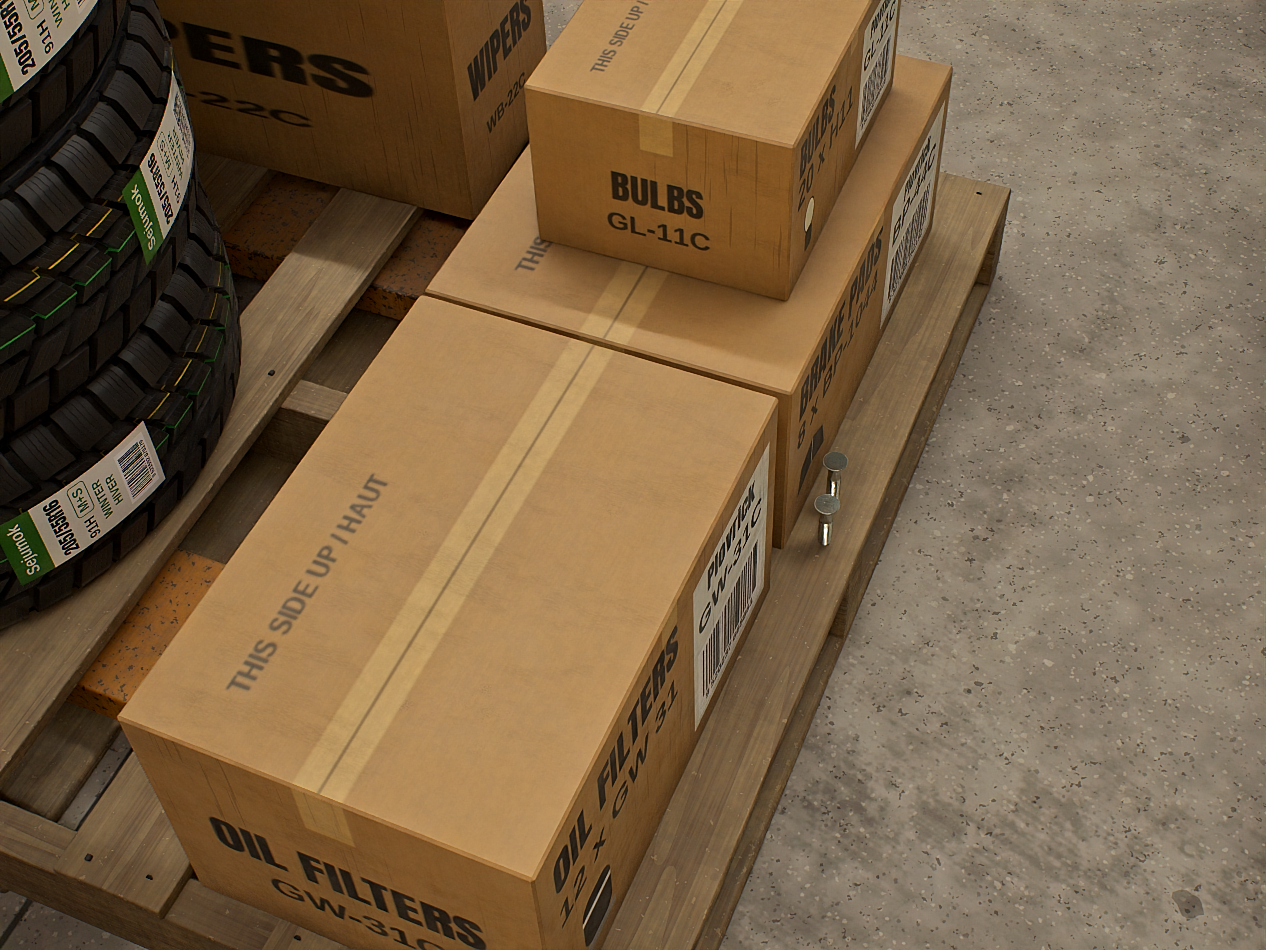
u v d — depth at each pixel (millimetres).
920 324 1631
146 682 1114
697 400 1255
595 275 1402
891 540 1618
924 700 1504
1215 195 1912
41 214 1202
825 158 1361
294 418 1622
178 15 1692
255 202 1849
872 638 1548
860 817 1433
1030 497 1645
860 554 1472
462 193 1723
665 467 1215
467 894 1071
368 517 1195
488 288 1397
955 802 1438
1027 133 1993
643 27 1350
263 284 1876
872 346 1586
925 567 1596
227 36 1687
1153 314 1797
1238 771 1447
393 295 1756
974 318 1783
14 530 1345
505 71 1719
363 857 1098
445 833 1035
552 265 1411
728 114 1277
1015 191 1929
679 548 1168
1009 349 1772
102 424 1361
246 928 1276
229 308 1539
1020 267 1849
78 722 1502
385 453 1233
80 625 1440
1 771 1353
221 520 1643
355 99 1682
